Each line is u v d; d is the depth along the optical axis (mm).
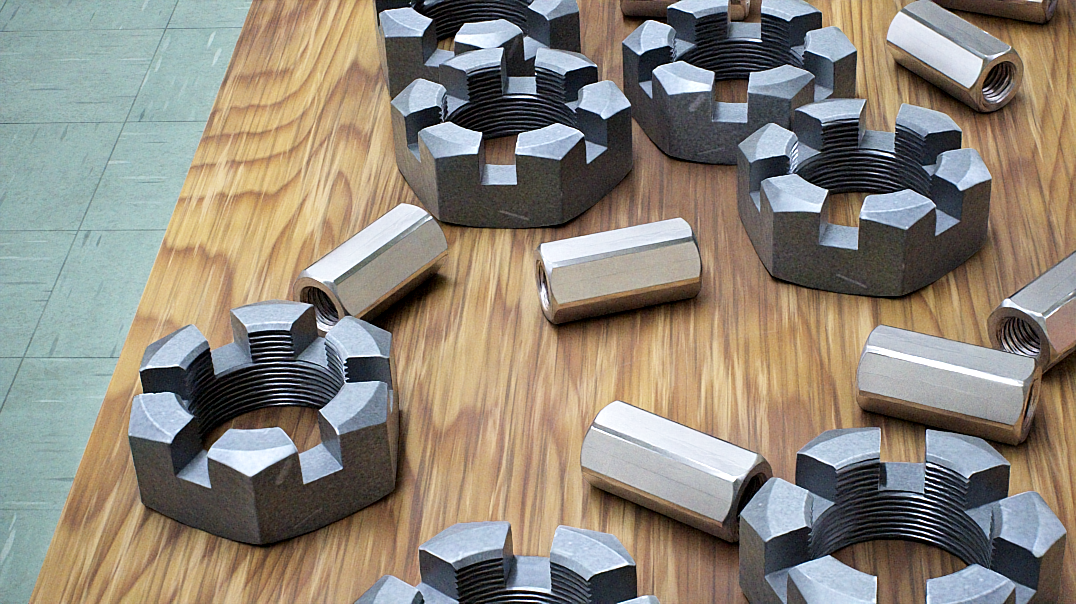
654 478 598
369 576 597
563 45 806
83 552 611
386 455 614
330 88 822
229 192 765
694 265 684
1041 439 630
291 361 651
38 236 2303
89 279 2231
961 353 627
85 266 2251
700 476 591
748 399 653
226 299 710
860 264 687
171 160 2418
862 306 689
